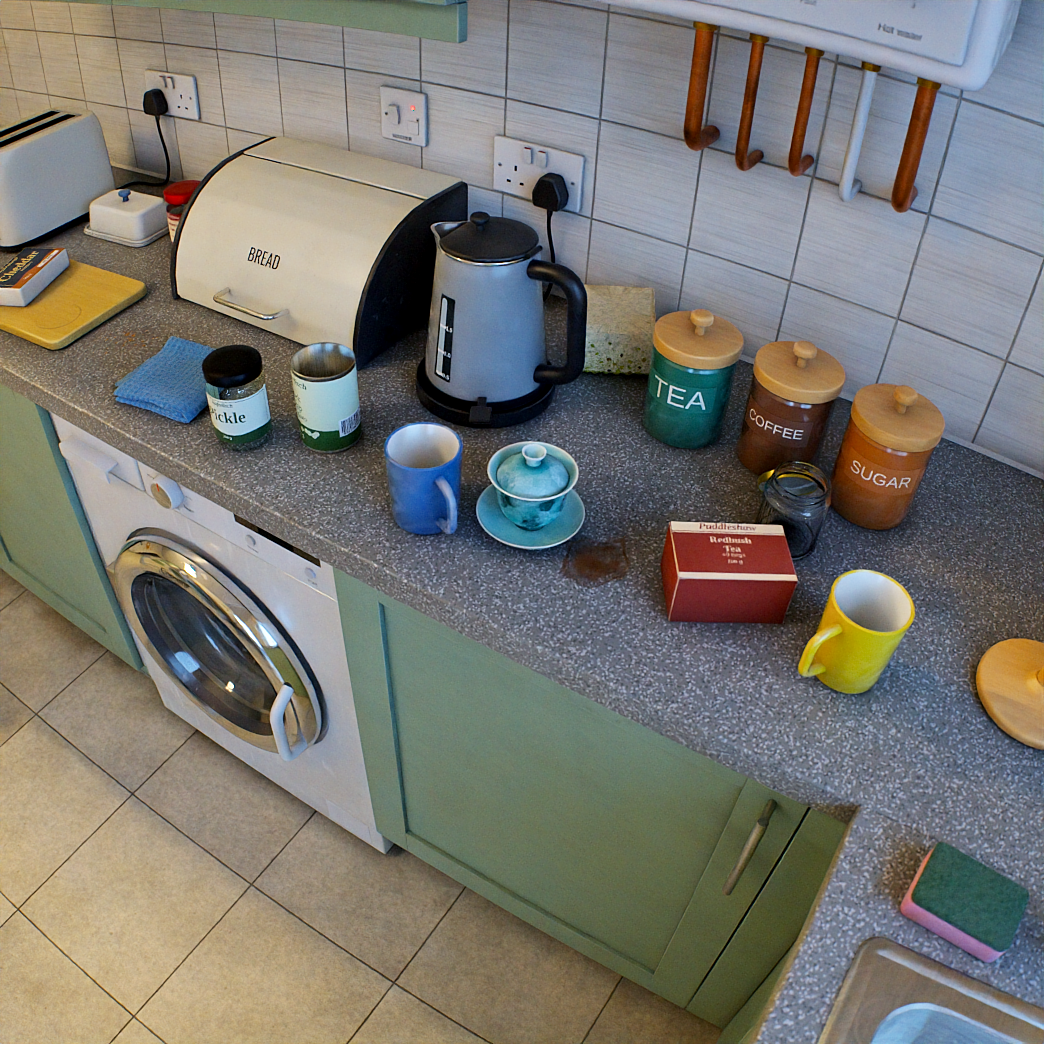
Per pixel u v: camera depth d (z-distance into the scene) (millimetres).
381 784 1388
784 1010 625
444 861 1445
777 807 883
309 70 1365
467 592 929
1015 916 642
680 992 1283
